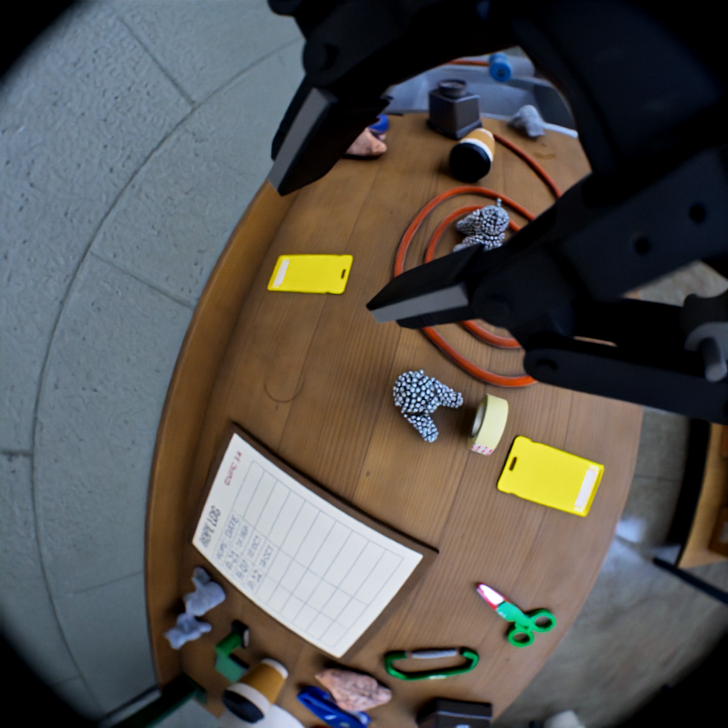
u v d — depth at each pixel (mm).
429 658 176
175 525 279
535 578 182
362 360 295
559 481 205
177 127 179
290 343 325
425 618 198
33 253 93
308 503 255
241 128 259
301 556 240
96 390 184
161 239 225
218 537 268
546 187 293
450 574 210
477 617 184
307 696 161
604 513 180
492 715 99
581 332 55
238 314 359
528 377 236
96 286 166
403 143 384
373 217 347
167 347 272
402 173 360
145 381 247
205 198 261
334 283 327
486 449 200
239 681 146
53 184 87
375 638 200
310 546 241
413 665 176
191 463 311
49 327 125
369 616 203
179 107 164
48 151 67
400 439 263
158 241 222
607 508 180
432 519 233
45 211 91
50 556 95
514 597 181
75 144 88
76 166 100
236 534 264
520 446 227
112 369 202
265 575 241
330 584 224
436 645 182
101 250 161
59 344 138
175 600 255
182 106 167
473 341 270
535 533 199
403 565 215
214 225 291
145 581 216
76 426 160
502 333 263
